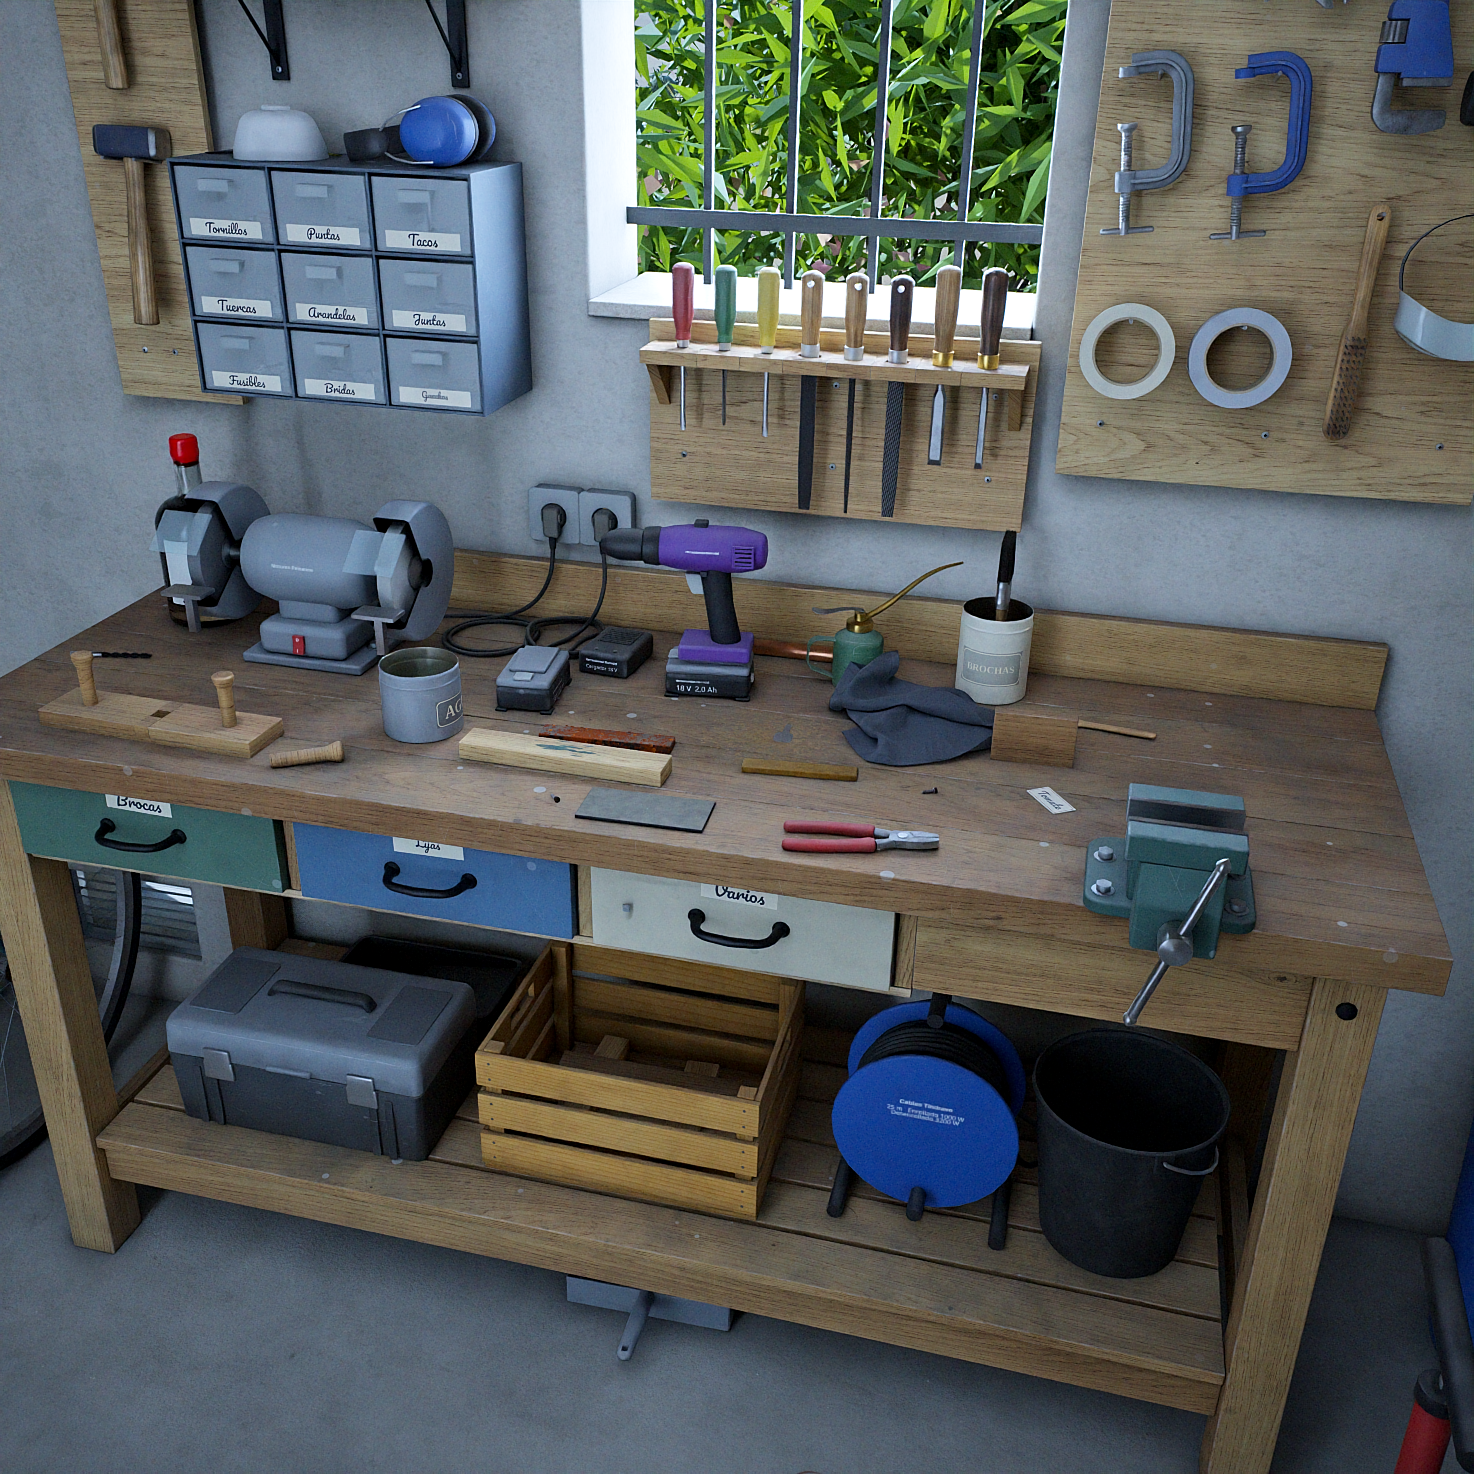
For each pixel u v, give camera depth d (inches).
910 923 65.04
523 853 66.34
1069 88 69.75
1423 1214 91.18
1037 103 137.90
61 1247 88.96
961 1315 74.24
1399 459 71.70
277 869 72.14
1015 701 77.95
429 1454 76.60
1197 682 79.42
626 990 89.42
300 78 78.77
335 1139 84.20
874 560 82.07
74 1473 75.55
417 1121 81.87
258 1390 79.99
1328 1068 62.41
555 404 82.91
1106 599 79.70
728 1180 78.53
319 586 78.36
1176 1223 75.16
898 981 66.51
